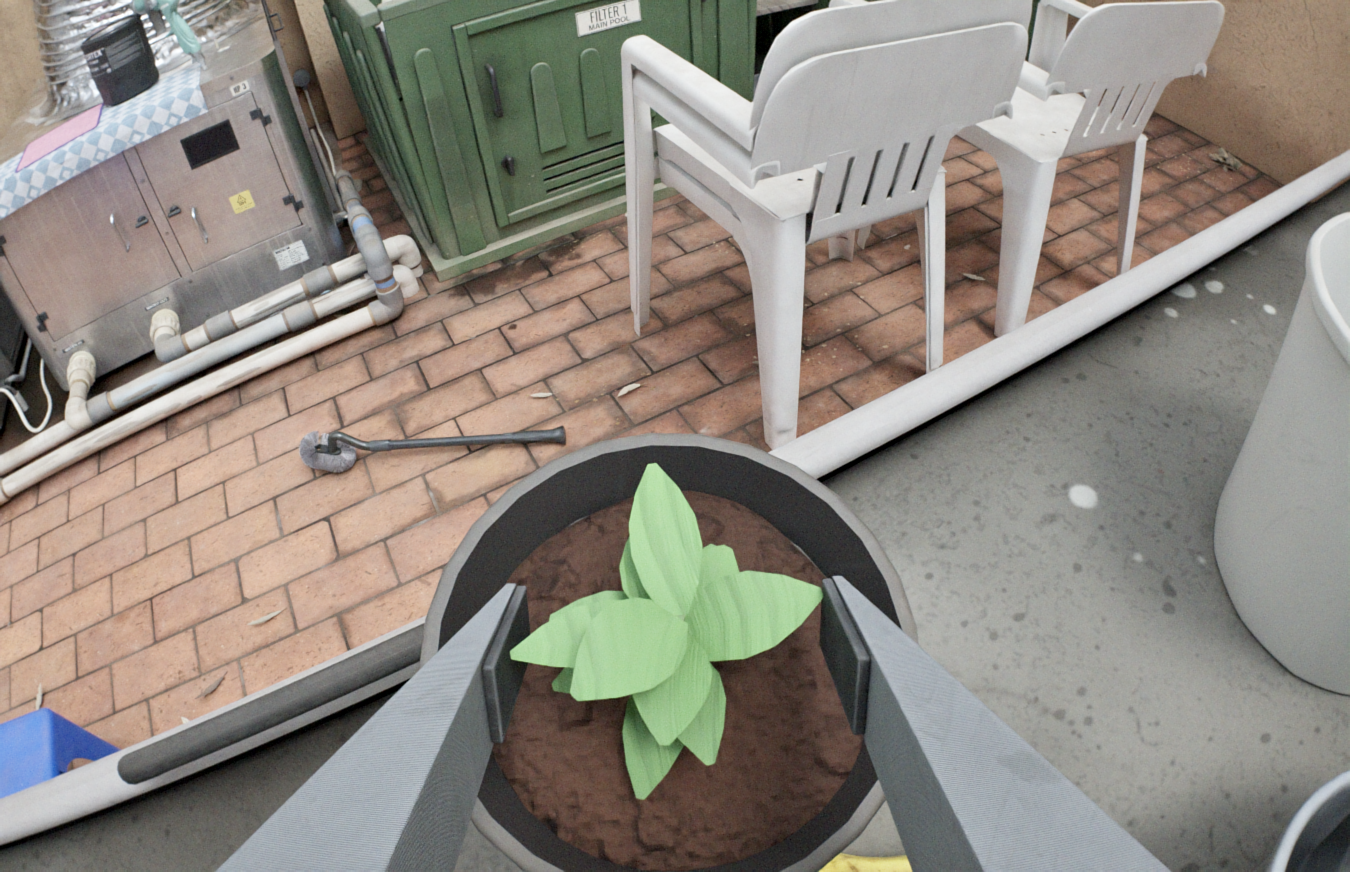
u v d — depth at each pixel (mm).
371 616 1329
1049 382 457
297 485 1568
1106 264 1848
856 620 131
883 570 167
